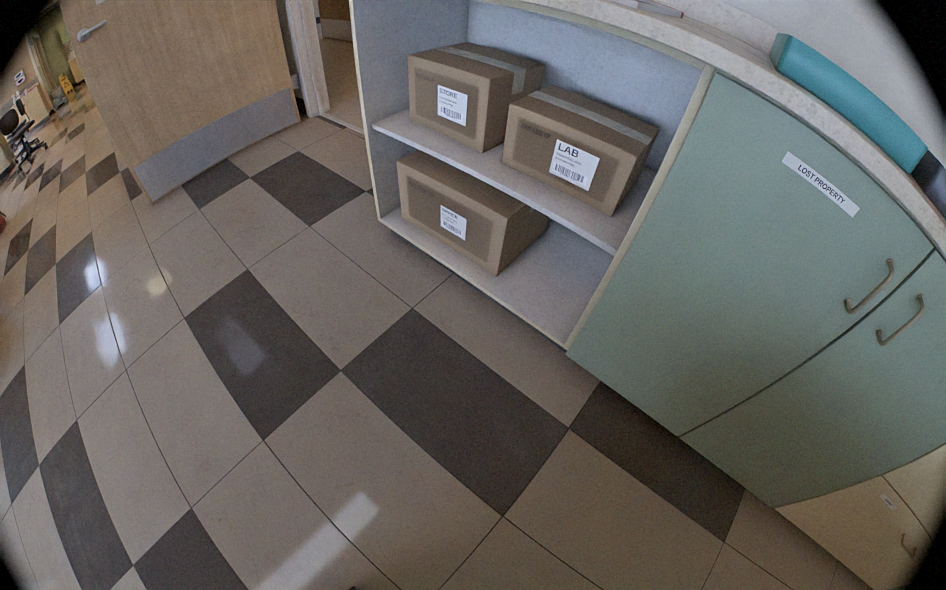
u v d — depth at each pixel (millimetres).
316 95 1810
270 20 1288
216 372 963
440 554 742
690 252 518
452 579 709
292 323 1080
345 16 2766
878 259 277
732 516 779
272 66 1485
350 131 1789
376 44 750
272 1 1217
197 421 869
